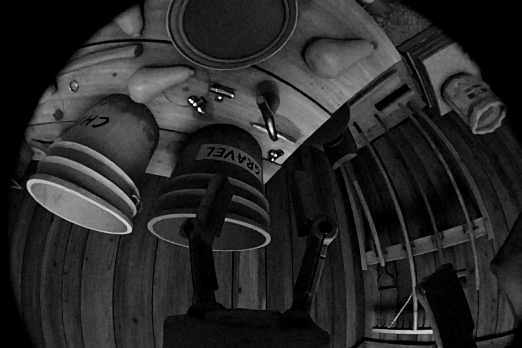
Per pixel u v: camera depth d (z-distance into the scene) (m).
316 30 0.085
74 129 0.067
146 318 0.317
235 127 0.275
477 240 0.319
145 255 0.375
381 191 0.946
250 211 0.229
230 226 0.417
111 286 0.280
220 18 0.061
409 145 0.715
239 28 0.083
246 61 0.139
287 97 0.216
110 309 0.255
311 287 0.065
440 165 0.526
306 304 0.068
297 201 0.088
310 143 0.861
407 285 0.685
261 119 0.267
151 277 0.368
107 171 0.129
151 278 0.367
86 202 0.189
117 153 0.143
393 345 0.616
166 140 0.282
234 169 0.234
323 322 0.670
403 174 0.782
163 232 0.280
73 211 0.155
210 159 0.221
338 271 0.838
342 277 0.846
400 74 0.396
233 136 0.261
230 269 0.518
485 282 0.231
